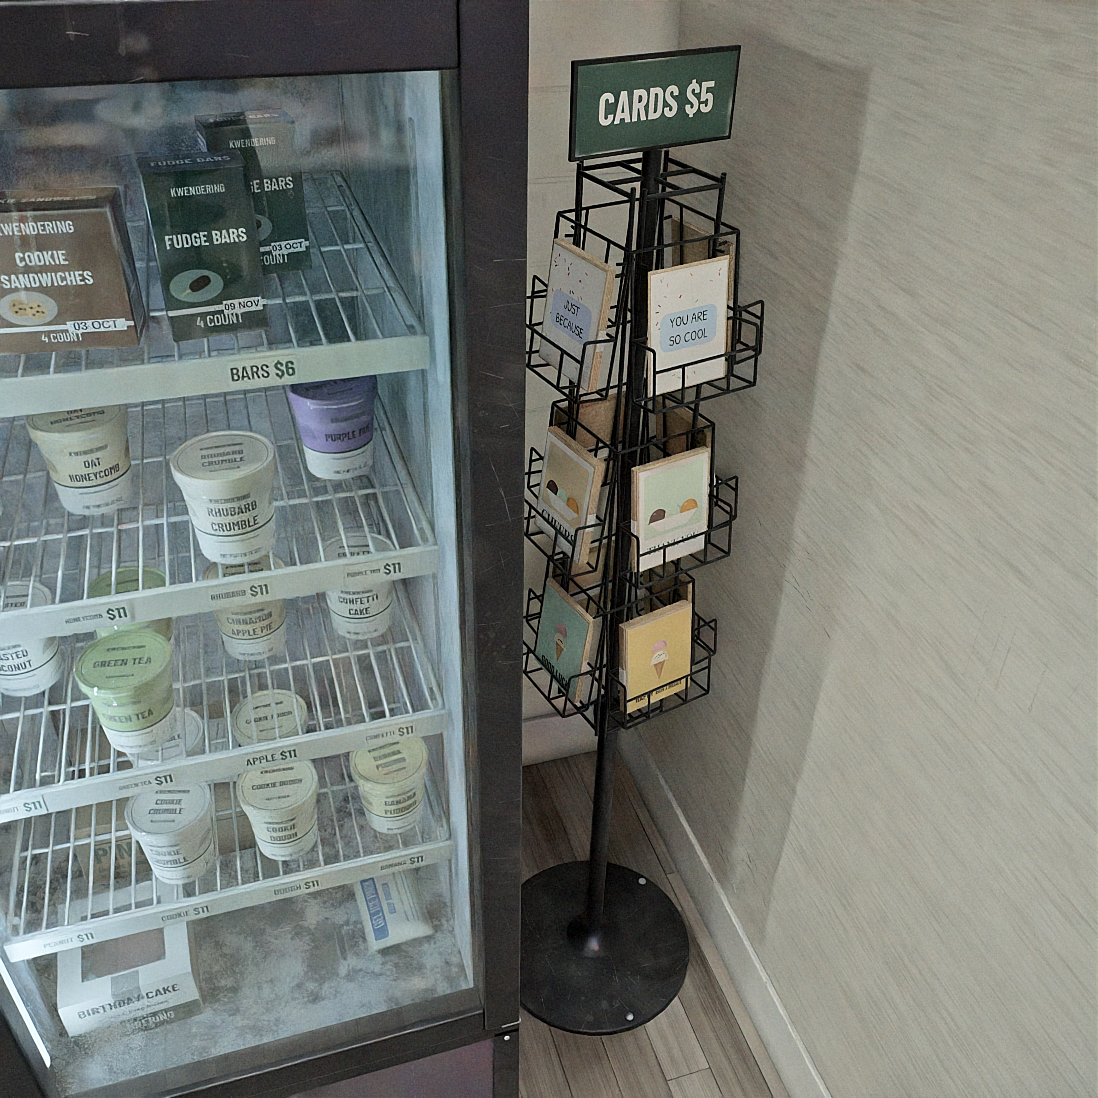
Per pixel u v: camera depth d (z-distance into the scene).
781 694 1.608
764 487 1.553
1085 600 0.970
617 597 1.519
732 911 1.933
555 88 1.576
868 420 1.264
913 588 1.230
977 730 1.156
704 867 2.016
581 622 1.451
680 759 2.084
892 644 1.292
